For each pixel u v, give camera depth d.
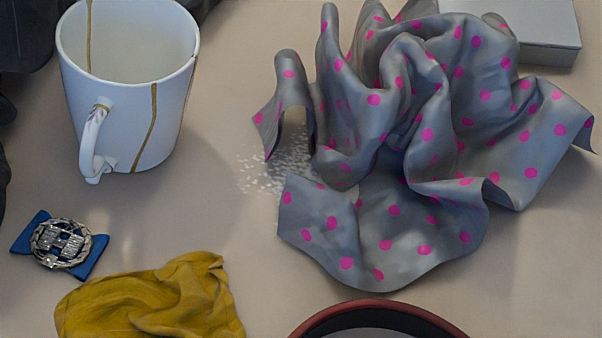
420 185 0.723
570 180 0.809
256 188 0.771
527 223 0.781
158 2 0.737
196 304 0.698
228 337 0.683
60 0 0.789
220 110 0.808
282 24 0.867
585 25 0.909
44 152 0.767
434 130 0.727
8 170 0.732
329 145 0.788
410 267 0.739
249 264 0.734
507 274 0.753
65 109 0.792
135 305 0.700
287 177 0.730
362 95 0.715
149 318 0.687
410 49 0.736
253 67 0.837
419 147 0.728
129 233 0.737
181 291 0.700
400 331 0.716
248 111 0.811
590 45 0.896
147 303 0.698
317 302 0.723
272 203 0.765
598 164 0.821
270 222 0.756
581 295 0.750
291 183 0.728
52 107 0.791
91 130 0.676
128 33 0.760
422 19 0.769
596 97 0.862
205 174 0.773
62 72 0.705
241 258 0.736
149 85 0.683
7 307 0.693
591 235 0.782
